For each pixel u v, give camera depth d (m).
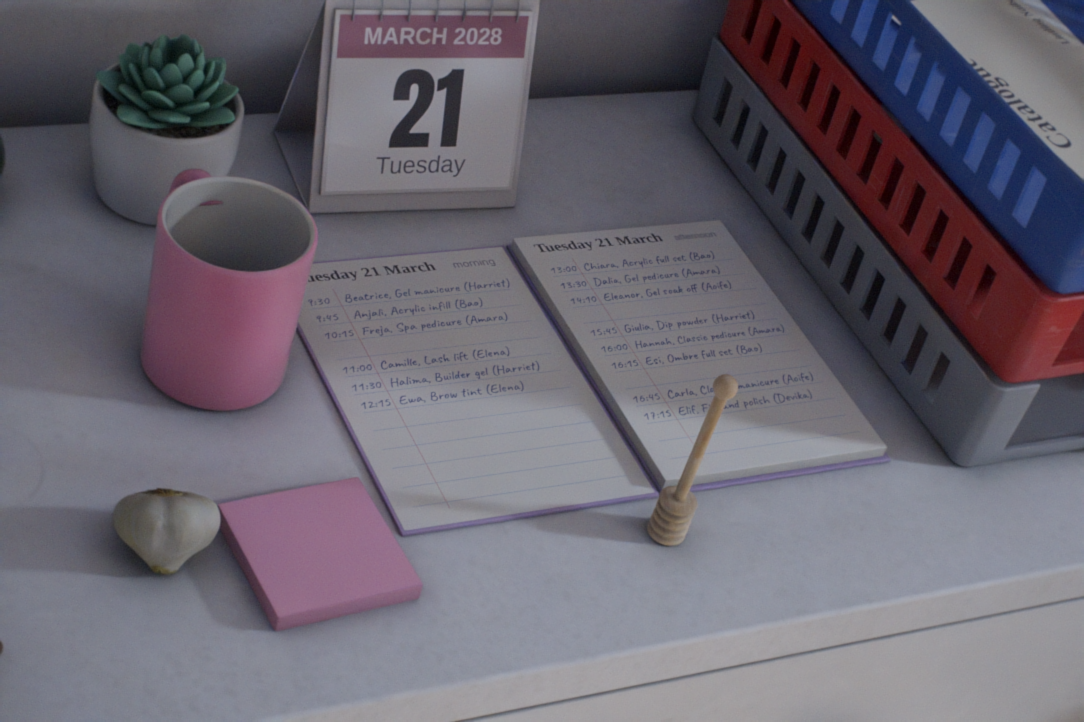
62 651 0.960
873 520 1.157
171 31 1.265
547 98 1.396
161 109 1.162
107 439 1.066
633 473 1.136
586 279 1.243
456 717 1.018
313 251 1.064
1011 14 1.340
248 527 1.030
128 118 1.146
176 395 1.093
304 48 1.315
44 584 0.986
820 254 1.299
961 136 1.170
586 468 1.130
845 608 1.101
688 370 1.202
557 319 1.217
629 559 1.090
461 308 1.207
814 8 1.275
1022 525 1.183
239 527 1.028
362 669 0.993
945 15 1.319
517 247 1.252
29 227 1.175
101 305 1.141
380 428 1.116
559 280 1.236
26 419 1.064
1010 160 1.211
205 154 1.168
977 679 1.215
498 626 1.034
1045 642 1.218
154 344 1.085
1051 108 1.259
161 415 1.088
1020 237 1.139
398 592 1.023
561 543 1.087
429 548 1.062
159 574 1.008
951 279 1.224
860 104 1.244
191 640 0.982
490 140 1.265
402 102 1.232
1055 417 1.258
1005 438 1.201
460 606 1.038
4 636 0.958
